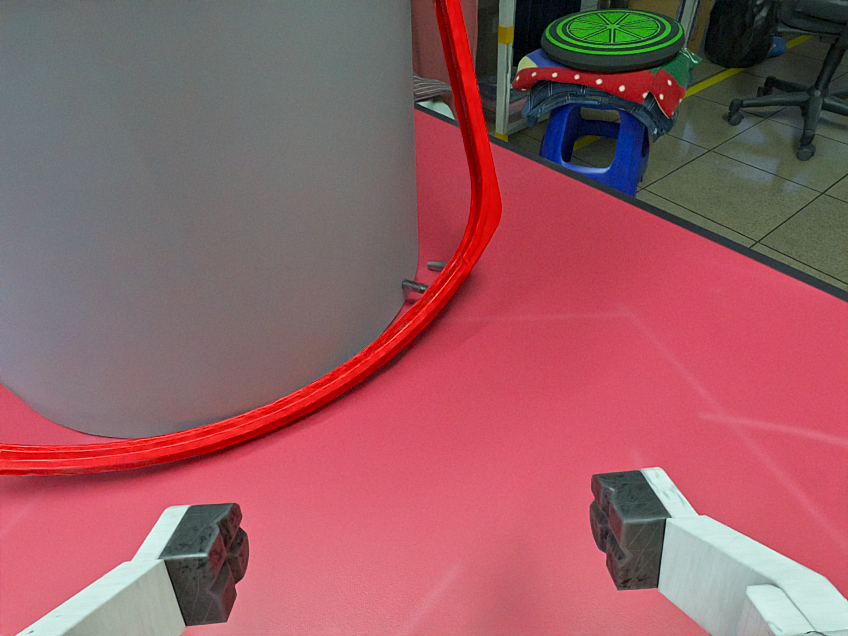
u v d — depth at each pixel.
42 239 0.150
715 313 0.276
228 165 0.158
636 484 0.103
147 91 0.133
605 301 0.288
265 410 0.233
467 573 0.190
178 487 0.223
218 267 0.180
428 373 0.260
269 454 0.232
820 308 0.273
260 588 0.191
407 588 0.188
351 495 0.215
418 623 0.179
